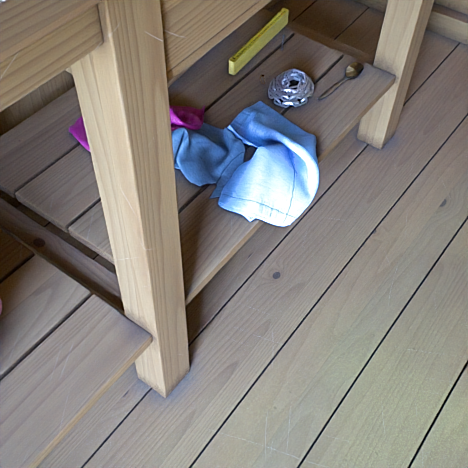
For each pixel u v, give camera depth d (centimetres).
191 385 121.7
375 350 128.5
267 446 114.9
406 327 130.4
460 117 169.8
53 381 98.2
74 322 104.4
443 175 156.8
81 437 115.5
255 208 117.9
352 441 115.8
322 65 147.2
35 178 123.9
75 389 97.4
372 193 152.8
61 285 108.8
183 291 102.5
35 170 125.1
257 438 115.8
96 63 64.7
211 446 114.8
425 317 131.9
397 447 115.5
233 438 115.7
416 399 121.0
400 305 133.6
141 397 120.1
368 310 132.7
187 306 132.4
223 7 74.5
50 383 98.0
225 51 149.8
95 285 111.5
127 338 102.8
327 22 195.4
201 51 75.7
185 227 117.1
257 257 140.5
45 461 113.0
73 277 113.0
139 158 73.8
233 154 125.6
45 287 108.5
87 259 114.9
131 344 102.1
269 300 133.6
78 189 122.3
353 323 130.7
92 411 118.4
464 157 160.7
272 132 127.5
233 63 142.2
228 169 125.5
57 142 130.1
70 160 127.0
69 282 109.2
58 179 123.8
